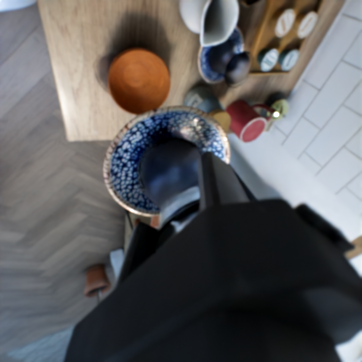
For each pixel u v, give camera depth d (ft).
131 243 0.436
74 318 13.430
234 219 0.178
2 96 3.740
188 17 1.203
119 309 0.233
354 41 1.697
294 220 0.172
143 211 0.654
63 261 8.259
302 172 2.248
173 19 1.307
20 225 6.040
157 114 0.481
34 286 8.723
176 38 1.386
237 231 0.168
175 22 1.322
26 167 4.845
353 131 1.781
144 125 0.513
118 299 0.246
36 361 16.762
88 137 1.634
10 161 4.609
